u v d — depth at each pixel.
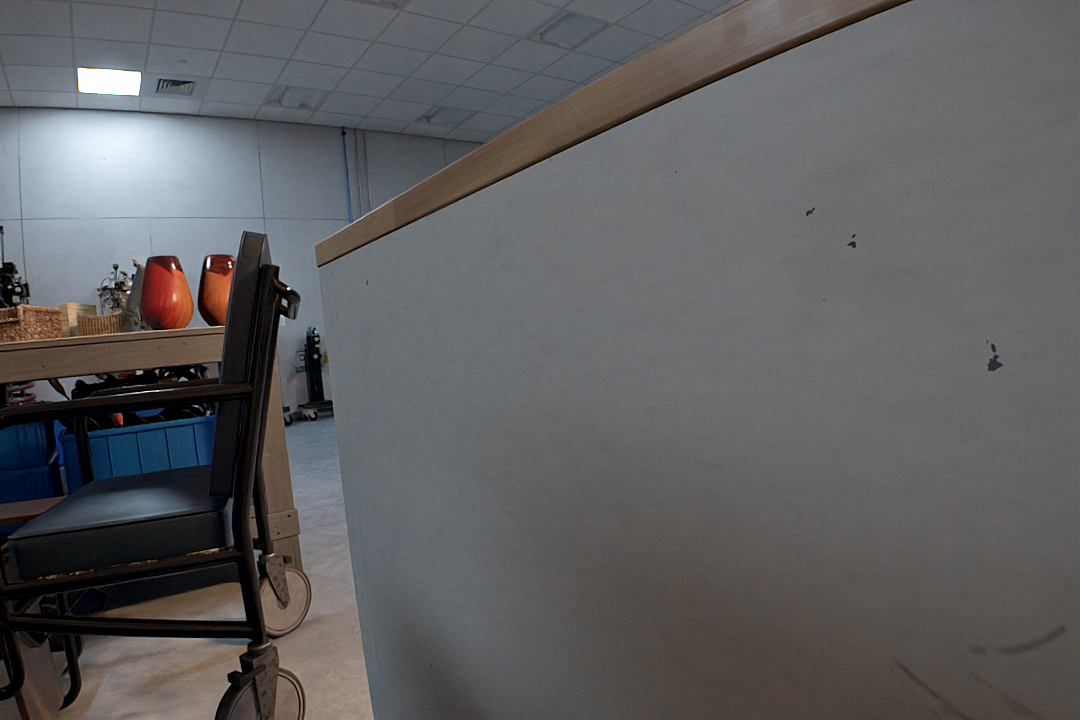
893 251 0.224
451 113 7.473
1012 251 0.191
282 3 4.591
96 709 1.266
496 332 0.452
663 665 0.346
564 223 0.376
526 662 0.468
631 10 5.301
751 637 0.294
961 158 0.200
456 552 0.544
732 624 0.303
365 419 0.696
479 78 6.509
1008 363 0.196
